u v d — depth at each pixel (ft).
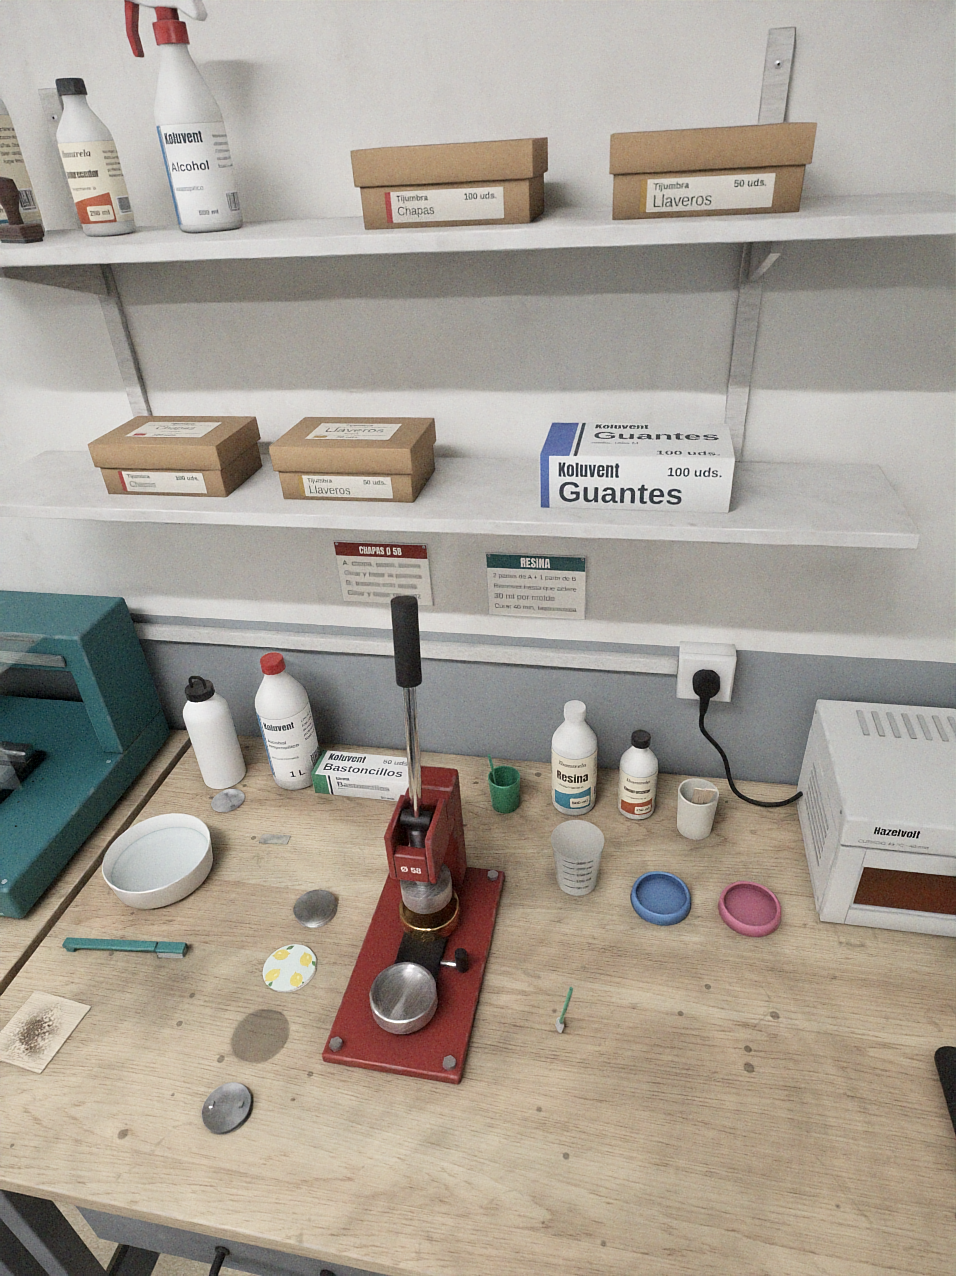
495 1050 3.129
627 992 3.307
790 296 3.047
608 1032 3.166
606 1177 2.732
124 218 2.988
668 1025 3.177
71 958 3.592
